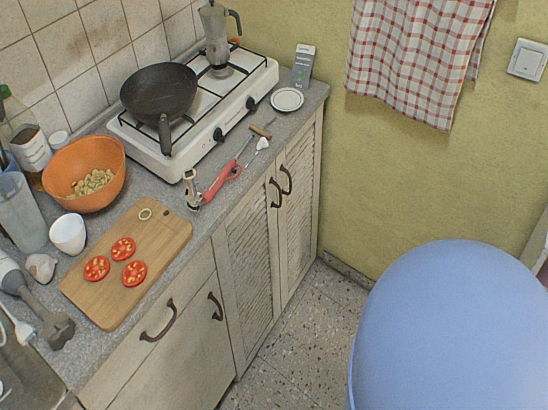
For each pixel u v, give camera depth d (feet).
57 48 3.826
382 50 3.938
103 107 4.467
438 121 3.937
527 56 3.336
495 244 4.532
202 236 3.426
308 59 4.696
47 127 3.992
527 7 3.216
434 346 2.216
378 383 2.446
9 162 3.481
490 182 4.186
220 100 4.071
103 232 3.479
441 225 4.870
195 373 4.279
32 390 2.666
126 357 3.168
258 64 4.673
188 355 4.021
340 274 6.588
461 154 4.229
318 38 4.598
